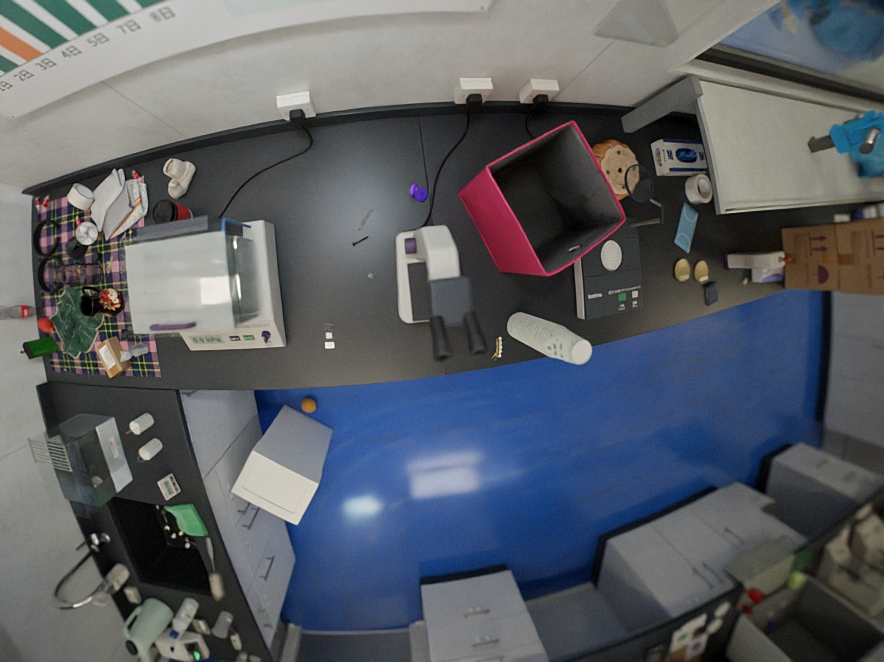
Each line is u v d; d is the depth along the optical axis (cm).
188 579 97.0
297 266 92.9
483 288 92.8
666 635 88.9
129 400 92.0
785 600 85.2
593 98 84.7
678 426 175.5
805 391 175.3
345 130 93.7
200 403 112.0
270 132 92.2
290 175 93.4
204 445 107.4
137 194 89.4
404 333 92.5
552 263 71.8
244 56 56.4
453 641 117.7
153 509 115.4
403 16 51.1
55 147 68.7
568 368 176.7
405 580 173.6
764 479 167.0
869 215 87.0
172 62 52.2
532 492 175.0
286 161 93.5
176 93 63.3
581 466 175.3
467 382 176.6
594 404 176.1
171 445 91.7
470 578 162.2
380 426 176.1
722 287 92.7
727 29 43.1
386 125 93.7
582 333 92.5
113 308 86.2
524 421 176.1
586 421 175.9
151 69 52.2
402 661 144.0
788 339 176.4
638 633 91.6
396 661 144.3
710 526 136.8
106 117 63.7
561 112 92.5
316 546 174.3
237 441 134.6
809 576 85.6
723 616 88.8
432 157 93.5
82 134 67.4
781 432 174.6
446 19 52.4
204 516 91.2
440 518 174.8
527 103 87.8
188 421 101.3
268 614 109.5
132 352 85.6
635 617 118.1
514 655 102.6
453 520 174.7
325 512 174.9
